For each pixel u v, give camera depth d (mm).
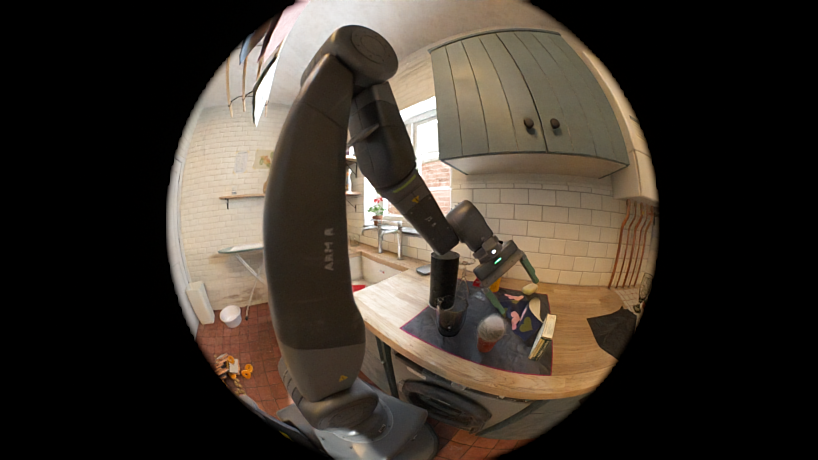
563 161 320
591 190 349
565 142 250
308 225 85
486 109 400
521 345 250
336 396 69
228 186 842
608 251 273
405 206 210
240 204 1036
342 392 79
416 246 1060
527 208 601
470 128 453
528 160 414
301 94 63
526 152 355
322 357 75
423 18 414
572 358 106
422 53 833
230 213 910
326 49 59
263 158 1221
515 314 353
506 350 253
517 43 197
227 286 770
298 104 64
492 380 175
